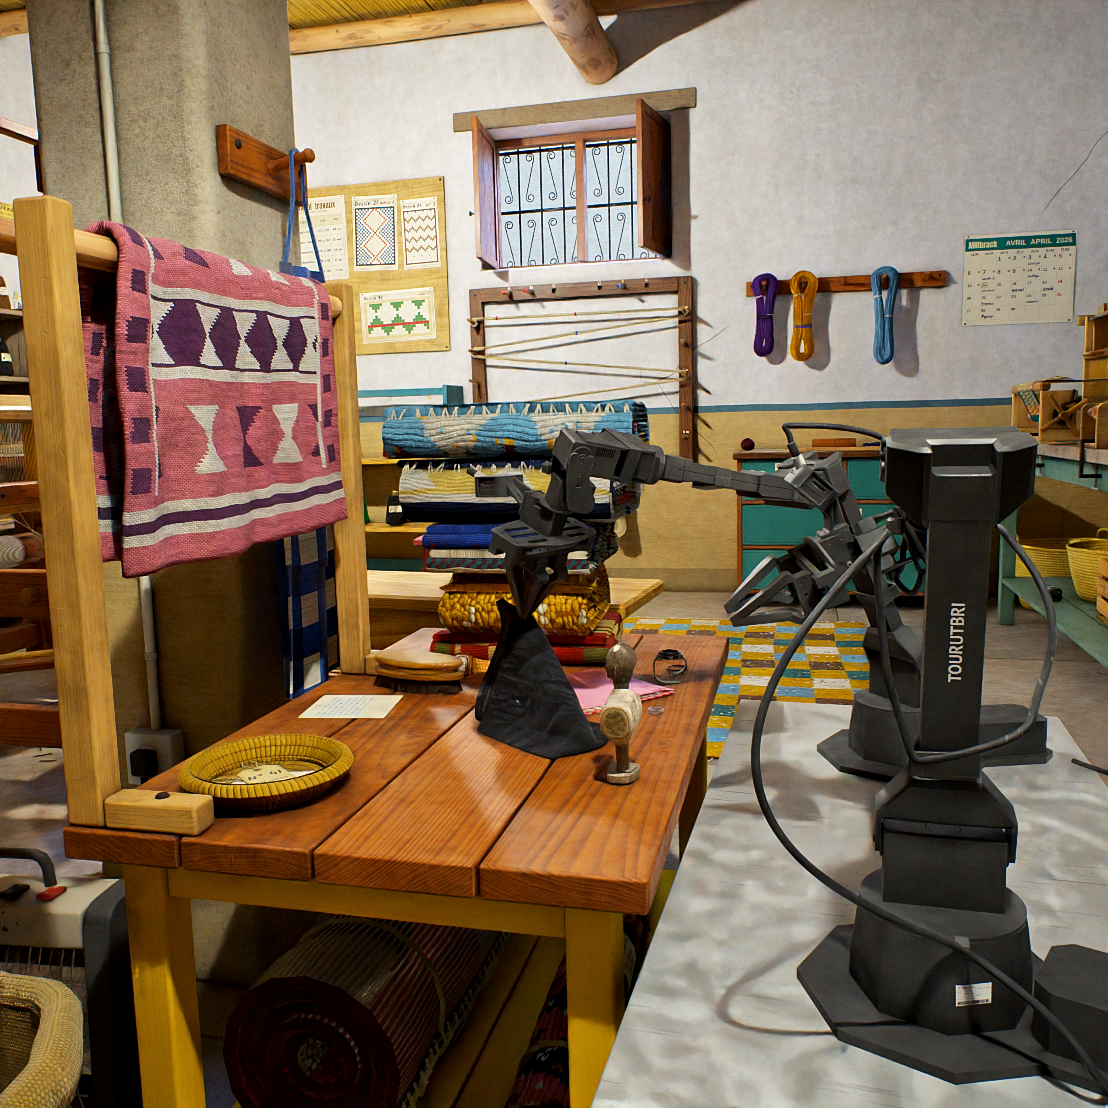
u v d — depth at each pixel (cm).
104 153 145.6
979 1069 68.2
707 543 506.3
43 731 252.3
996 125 449.4
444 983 115.1
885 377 475.0
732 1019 76.1
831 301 476.3
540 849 85.2
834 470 117.9
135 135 144.0
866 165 464.9
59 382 86.7
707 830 111.2
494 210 523.4
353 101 521.9
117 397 99.5
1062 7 437.0
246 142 148.4
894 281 460.2
